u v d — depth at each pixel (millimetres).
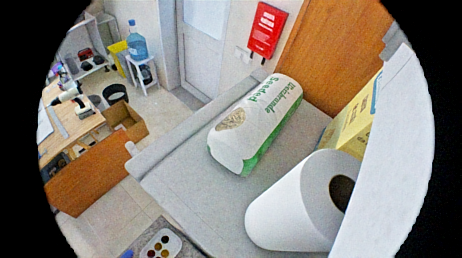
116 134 1344
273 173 422
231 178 396
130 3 1714
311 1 425
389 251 58
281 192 202
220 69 1521
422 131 87
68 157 1652
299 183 166
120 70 2324
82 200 1358
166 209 335
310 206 155
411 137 96
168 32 1786
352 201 115
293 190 173
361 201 105
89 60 2275
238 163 340
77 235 1299
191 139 450
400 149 100
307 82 586
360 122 290
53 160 1540
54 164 1570
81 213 1408
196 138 436
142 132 1889
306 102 596
